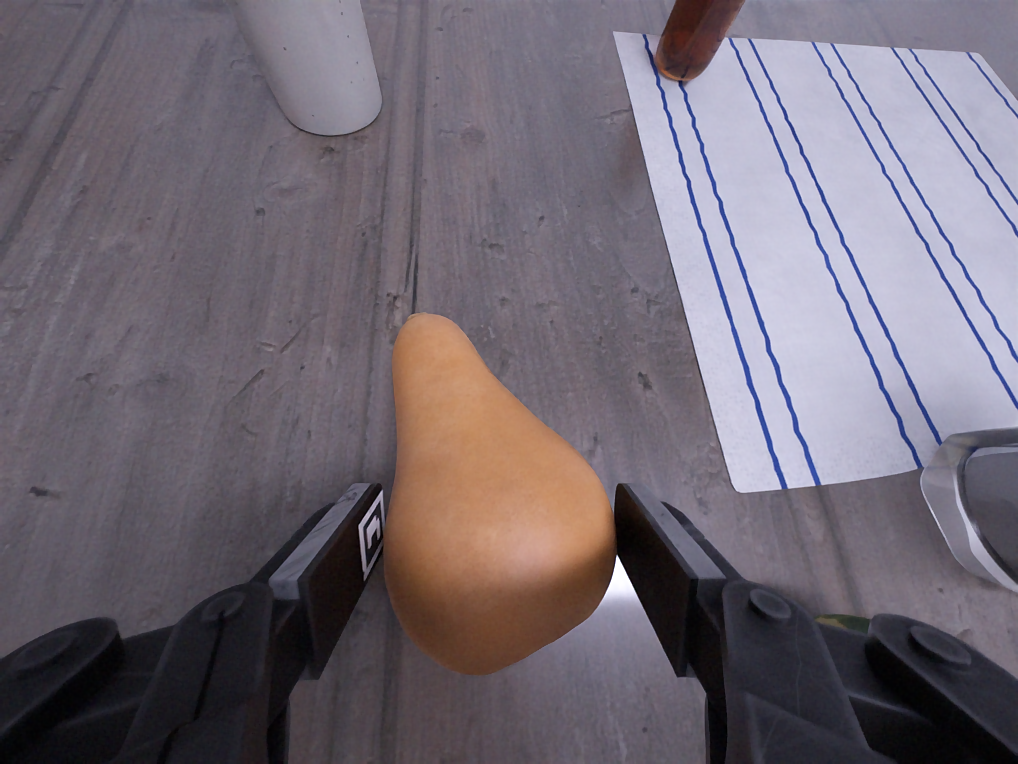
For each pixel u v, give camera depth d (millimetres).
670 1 263
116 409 133
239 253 160
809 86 241
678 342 165
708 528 137
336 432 137
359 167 183
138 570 117
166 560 118
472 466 79
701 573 59
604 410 150
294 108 175
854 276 187
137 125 179
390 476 133
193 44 202
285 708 54
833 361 168
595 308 167
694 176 202
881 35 273
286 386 141
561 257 175
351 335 151
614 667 119
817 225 197
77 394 133
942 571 140
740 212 195
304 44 149
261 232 164
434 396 101
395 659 115
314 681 111
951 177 221
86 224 158
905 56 264
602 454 143
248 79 197
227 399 138
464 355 115
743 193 200
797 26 267
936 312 183
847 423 157
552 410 148
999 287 193
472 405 96
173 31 204
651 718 116
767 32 260
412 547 75
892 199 210
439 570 70
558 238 179
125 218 160
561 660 119
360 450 136
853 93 242
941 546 143
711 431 151
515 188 188
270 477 130
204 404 136
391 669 114
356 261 164
